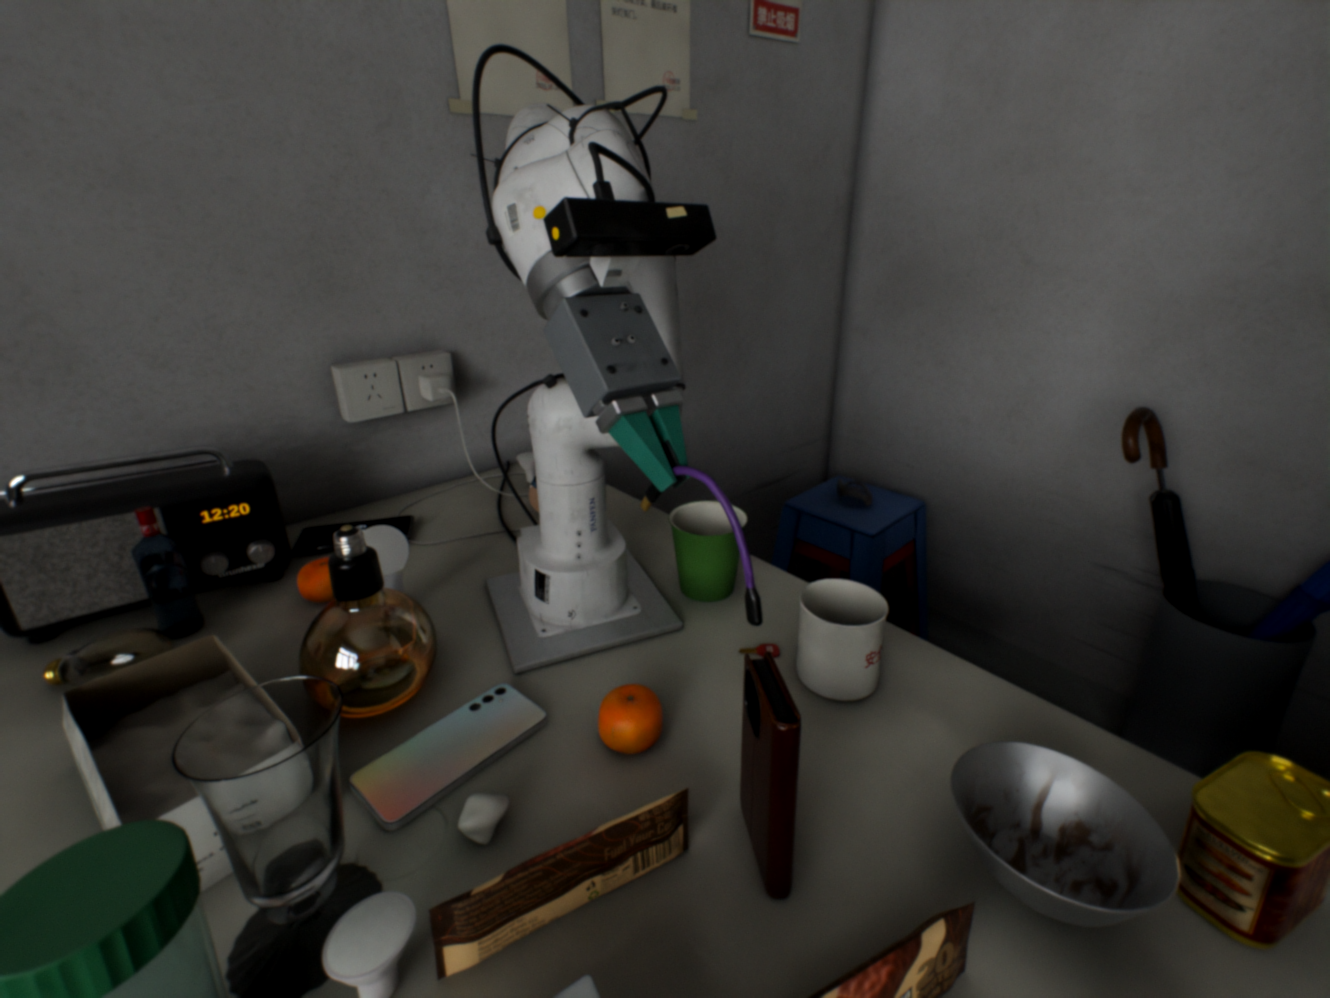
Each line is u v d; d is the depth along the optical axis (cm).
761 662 52.2
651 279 75.5
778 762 47.1
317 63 97.2
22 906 34.9
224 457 88.2
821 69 161.5
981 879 53.7
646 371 50.3
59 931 33.7
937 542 190.1
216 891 54.0
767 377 179.6
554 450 74.8
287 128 96.7
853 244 186.0
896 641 80.0
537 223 50.5
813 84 161.1
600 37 123.0
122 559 82.8
